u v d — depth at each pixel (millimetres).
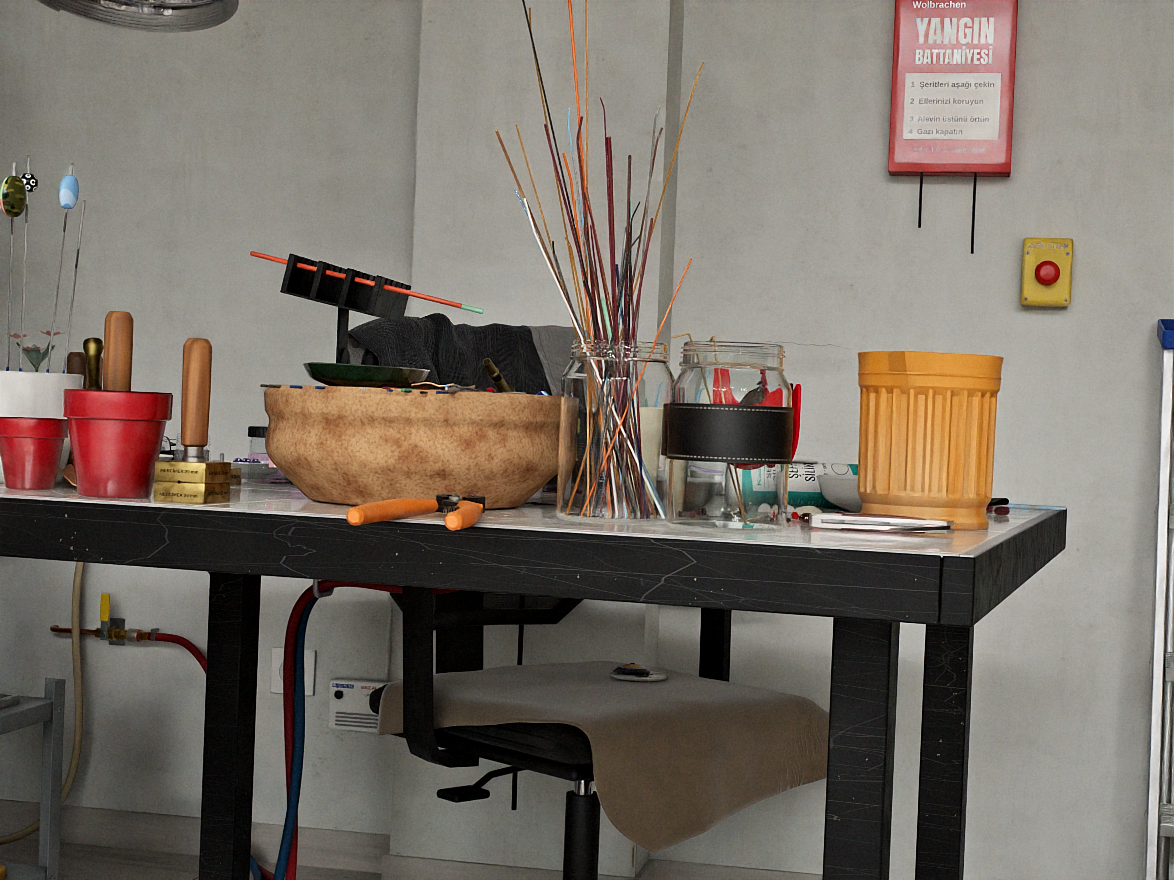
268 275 3406
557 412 1732
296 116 3393
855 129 3179
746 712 2546
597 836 2653
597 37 3130
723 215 3228
